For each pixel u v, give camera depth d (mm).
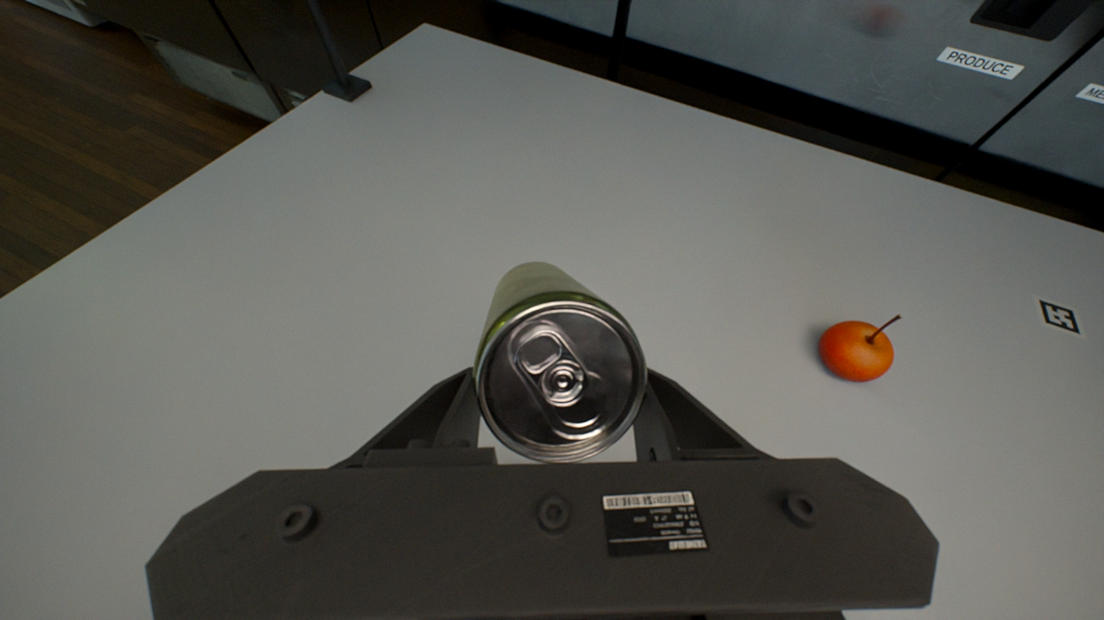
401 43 800
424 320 467
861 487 62
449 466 64
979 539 384
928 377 475
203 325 444
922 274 564
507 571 52
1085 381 488
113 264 478
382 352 442
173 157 1748
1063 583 369
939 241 603
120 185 1639
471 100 713
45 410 386
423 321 467
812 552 54
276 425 393
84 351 419
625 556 54
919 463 419
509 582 51
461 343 455
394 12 985
